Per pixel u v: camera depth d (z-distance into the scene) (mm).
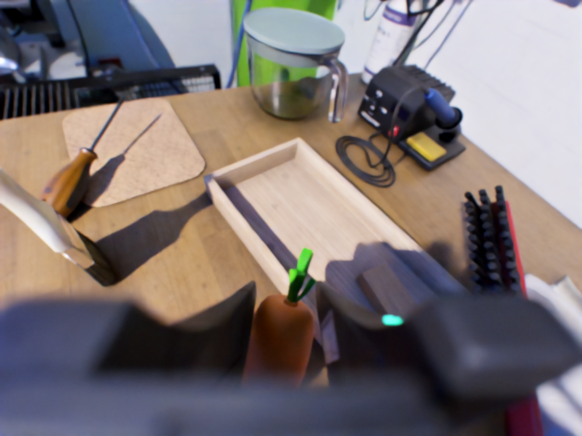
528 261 329
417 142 404
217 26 1025
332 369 105
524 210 387
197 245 272
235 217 258
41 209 164
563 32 336
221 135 381
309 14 389
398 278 281
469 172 422
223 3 974
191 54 1058
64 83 555
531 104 392
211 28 1020
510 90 409
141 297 233
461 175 414
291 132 411
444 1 403
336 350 96
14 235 247
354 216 323
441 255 313
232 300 101
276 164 349
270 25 341
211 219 293
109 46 905
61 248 174
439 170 412
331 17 685
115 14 846
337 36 355
